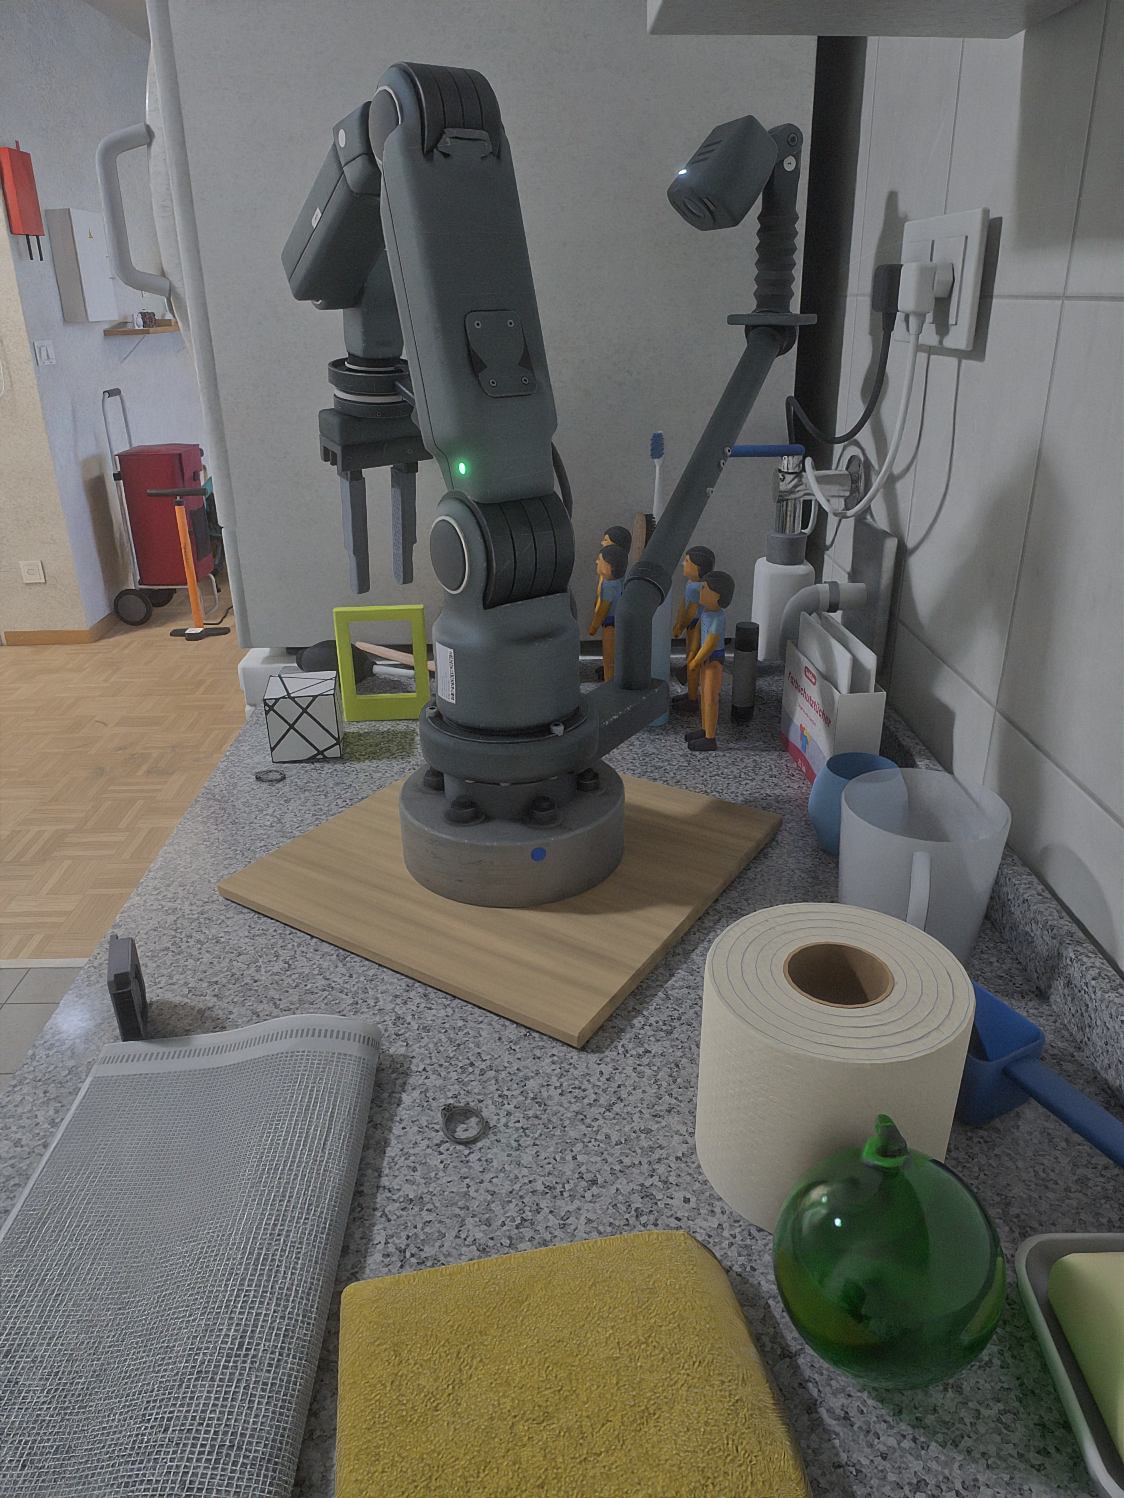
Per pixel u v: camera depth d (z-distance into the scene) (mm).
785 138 780
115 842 2536
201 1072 484
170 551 4106
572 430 987
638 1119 468
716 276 932
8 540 3844
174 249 966
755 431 992
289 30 840
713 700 822
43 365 3646
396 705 907
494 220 540
